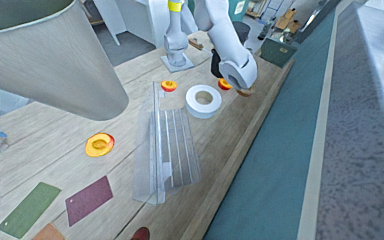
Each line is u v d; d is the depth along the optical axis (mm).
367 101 96
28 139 337
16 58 162
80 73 238
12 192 274
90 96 282
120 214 276
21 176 291
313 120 181
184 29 1155
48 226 249
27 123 361
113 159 336
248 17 3712
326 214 70
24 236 239
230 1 1828
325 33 484
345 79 137
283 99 375
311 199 109
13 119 363
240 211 184
